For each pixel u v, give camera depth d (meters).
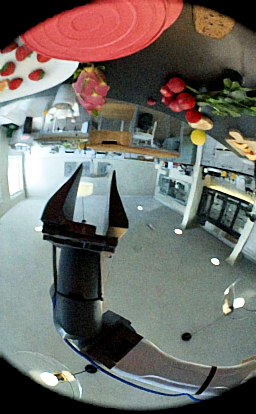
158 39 0.053
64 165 3.705
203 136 0.417
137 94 0.247
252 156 0.422
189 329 0.741
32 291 0.805
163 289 1.328
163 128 2.887
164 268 1.713
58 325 0.062
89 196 4.521
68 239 0.100
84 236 0.106
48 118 1.898
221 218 2.377
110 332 0.091
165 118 2.159
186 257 1.989
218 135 0.427
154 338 0.672
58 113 1.766
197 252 2.136
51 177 3.640
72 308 0.075
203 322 0.795
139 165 4.960
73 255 0.105
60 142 1.640
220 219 2.397
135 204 4.461
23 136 1.577
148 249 2.144
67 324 0.063
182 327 0.780
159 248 2.203
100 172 4.397
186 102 0.179
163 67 0.124
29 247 1.463
